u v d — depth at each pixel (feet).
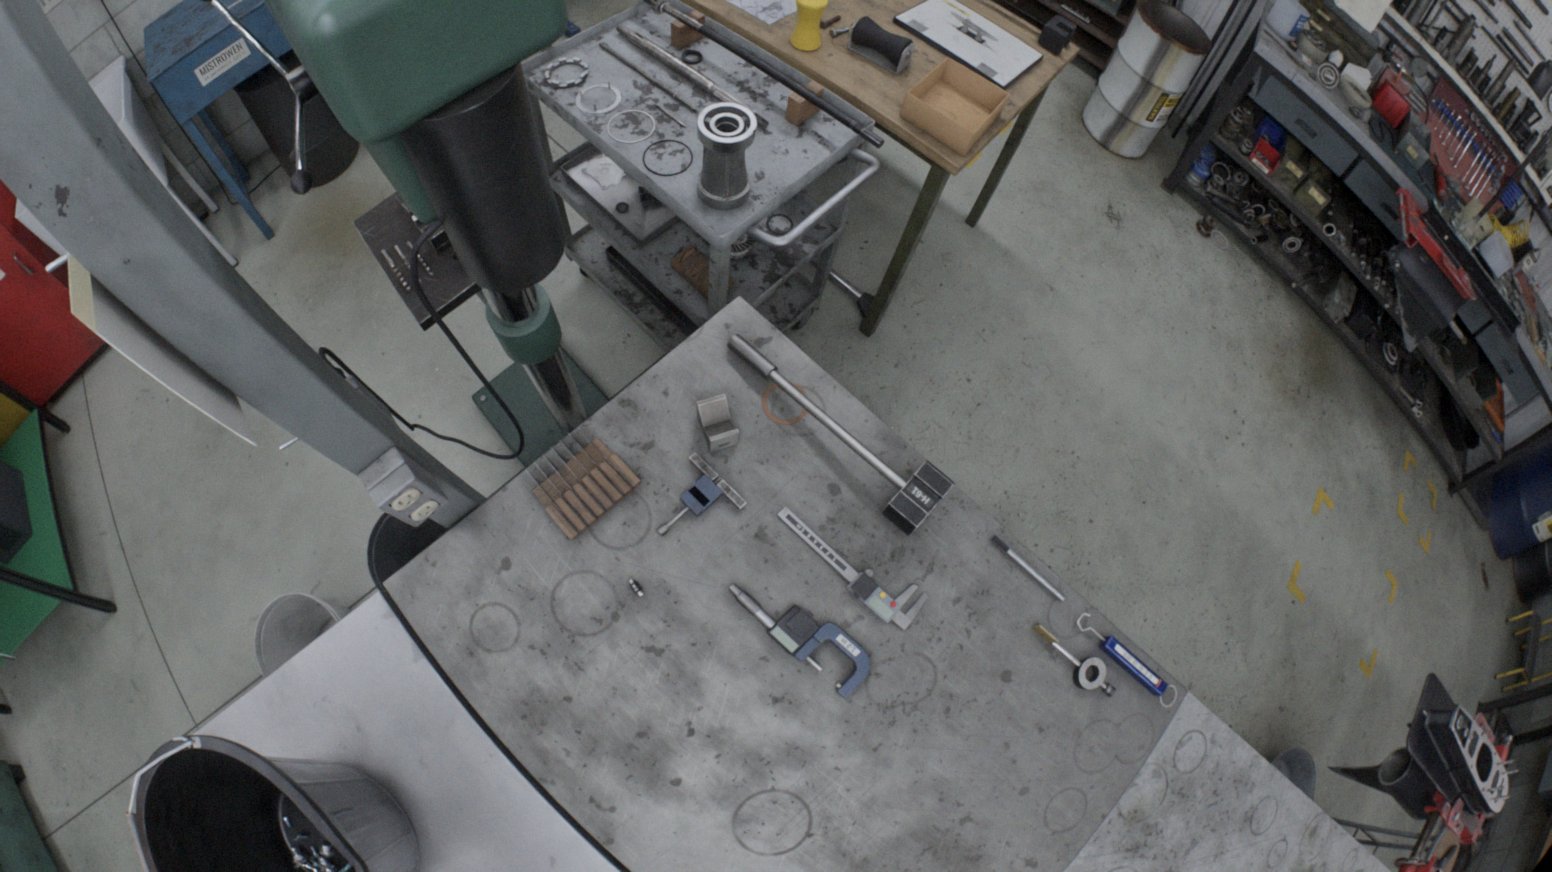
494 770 1.976
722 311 3.229
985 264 7.038
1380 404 5.818
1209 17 7.427
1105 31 8.643
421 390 6.022
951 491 2.719
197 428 5.554
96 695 3.519
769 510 2.678
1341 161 5.243
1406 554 4.458
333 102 1.212
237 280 1.213
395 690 2.126
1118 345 6.456
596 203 5.213
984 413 6.022
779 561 2.551
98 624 4.020
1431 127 4.588
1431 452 5.243
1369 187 5.004
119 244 0.810
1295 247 6.803
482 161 1.597
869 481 2.752
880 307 5.985
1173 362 6.324
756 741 2.111
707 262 4.864
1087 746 1.980
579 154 5.457
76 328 5.281
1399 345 5.904
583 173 5.451
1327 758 3.229
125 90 4.801
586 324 6.505
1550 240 3.114
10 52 0.463
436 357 6.234
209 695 3.952
